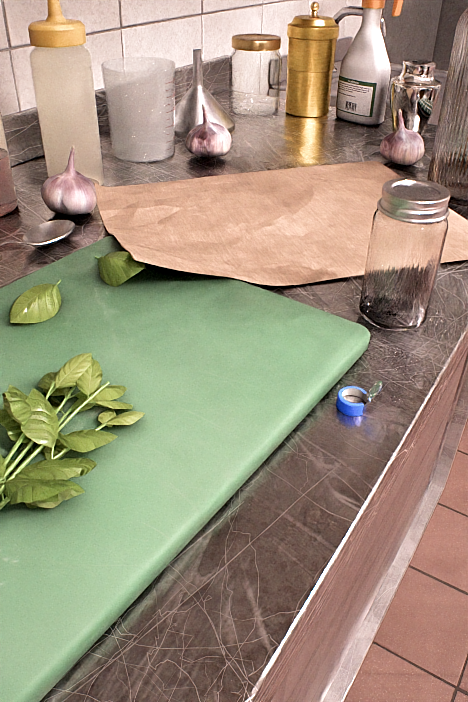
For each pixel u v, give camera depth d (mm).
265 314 450
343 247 571
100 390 354
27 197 670
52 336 423
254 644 260
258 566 292
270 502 324
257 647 259
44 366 395
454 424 1172
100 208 643
